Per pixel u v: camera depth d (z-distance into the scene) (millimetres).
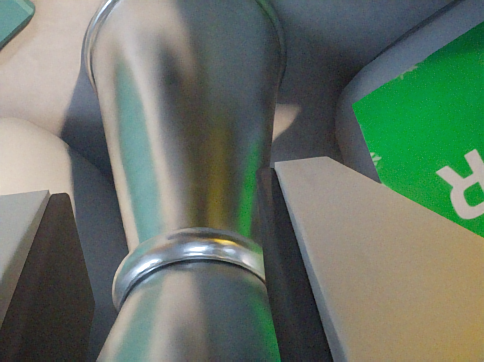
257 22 129
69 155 141
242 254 85
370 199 54
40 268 52
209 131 102
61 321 56
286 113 155
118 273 88
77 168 140
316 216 52
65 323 57
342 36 143
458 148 103
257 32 127
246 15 127
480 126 103
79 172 140
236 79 112
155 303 77
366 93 131
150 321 73
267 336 72
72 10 133
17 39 136
